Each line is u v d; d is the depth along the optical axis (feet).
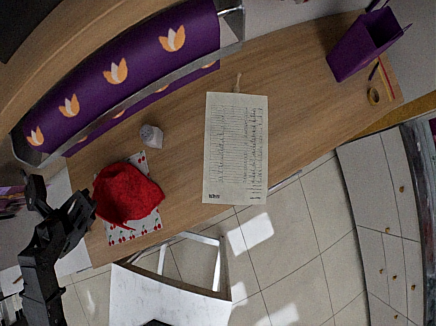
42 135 1.038
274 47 1.988
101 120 1.230
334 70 1.896
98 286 4.726
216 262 4.699
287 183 4.783
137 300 1.971
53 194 2.455
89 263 2.362
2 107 0.295
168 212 1.895
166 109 1.971
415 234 2.269
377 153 3.005
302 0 1.182
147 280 1.987
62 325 0.658
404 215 2.524
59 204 2.440
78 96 1.011
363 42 1.335
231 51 1.260
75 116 1.089
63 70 0.347
